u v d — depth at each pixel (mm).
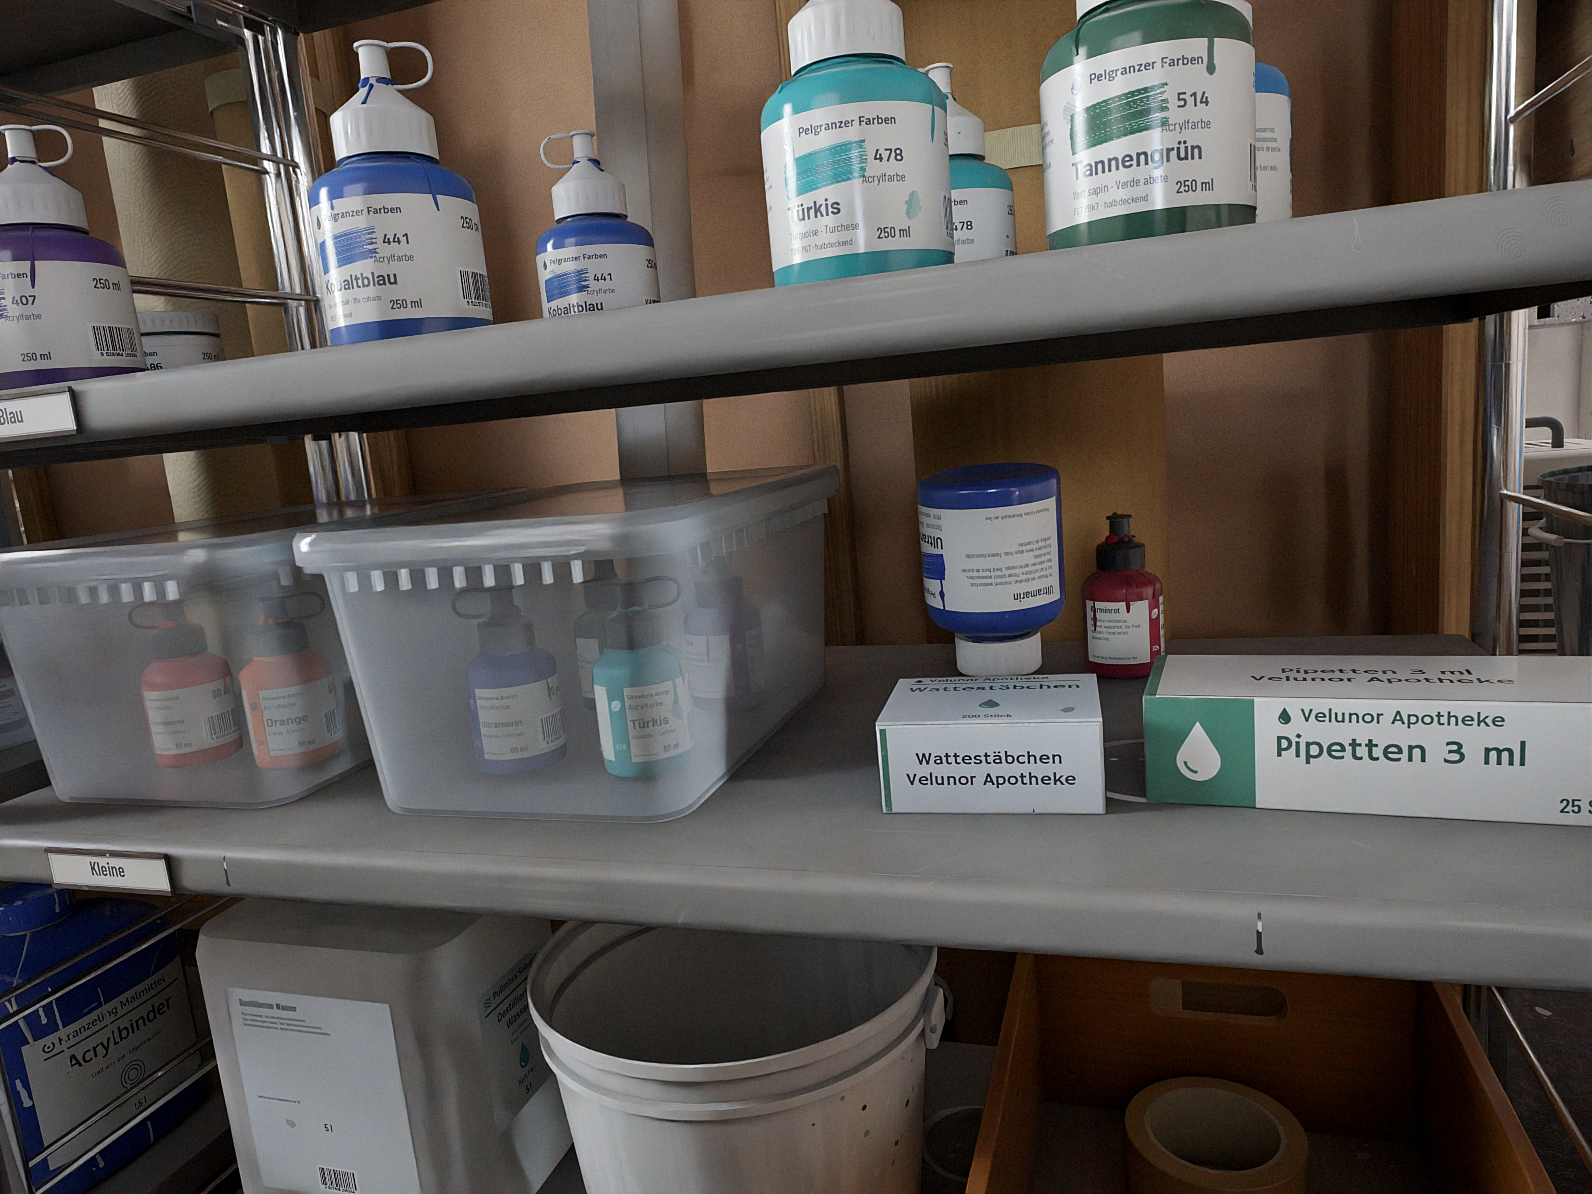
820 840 426
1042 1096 712
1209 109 340
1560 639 1181
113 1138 649
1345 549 949
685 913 410
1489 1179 508
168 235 1060
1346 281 302
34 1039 700
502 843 454
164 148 741
